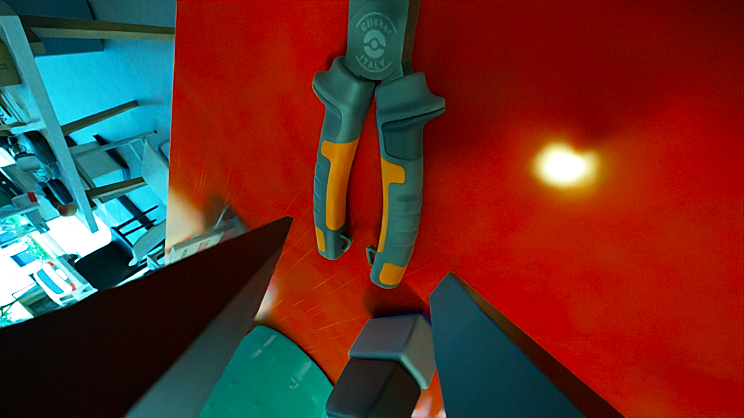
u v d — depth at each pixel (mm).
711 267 102
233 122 203
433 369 182
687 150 90
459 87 115
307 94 156
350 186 175
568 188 113
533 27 94
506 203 129
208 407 306
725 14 73
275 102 172
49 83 2966
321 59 141
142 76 1943
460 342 57
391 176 128
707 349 116
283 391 335
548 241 128
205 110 214
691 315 113
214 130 221
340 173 148
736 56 76
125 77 2072
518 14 94
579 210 115
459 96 116
